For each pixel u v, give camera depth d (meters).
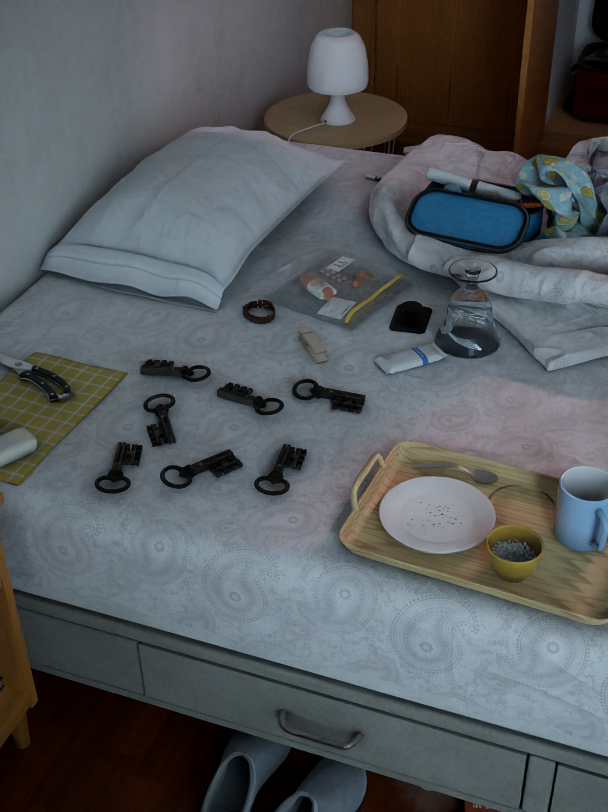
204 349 2.064
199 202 2.261
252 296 2.221
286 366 2.012
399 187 2.440
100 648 1.858
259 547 1.631
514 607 1.519
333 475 1.759
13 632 1.804
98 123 2.471
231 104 3.120
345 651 1.633
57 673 1.944
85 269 2.282
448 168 2.595
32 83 2.209
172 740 1.958
